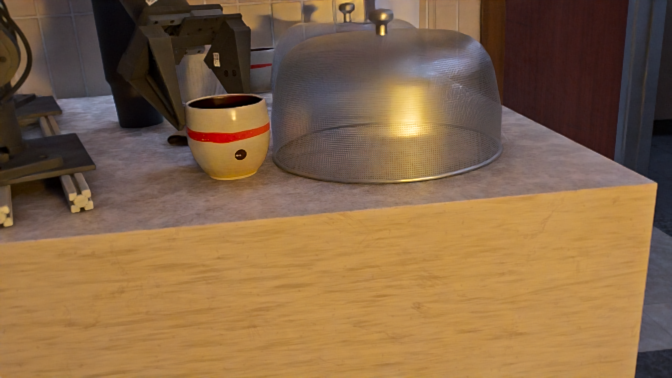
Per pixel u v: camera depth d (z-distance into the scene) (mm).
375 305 568
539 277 577
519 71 3978
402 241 550
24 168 609
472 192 563
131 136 873
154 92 640
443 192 568
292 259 544
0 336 538
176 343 559
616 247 576
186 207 570
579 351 610
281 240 537
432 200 549
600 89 2997
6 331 537
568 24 3263
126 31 872
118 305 540
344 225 539
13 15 1191
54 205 598
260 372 578
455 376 603
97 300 537
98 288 533
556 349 606
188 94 1013
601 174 591
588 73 3099
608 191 556
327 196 576
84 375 559
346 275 555
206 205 572
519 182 582
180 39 660
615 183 564
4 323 534
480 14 1285
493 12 1280
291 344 572
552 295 585
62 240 516
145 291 539
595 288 588
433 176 604
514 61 4047
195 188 623
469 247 559
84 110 1100
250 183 629
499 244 562
